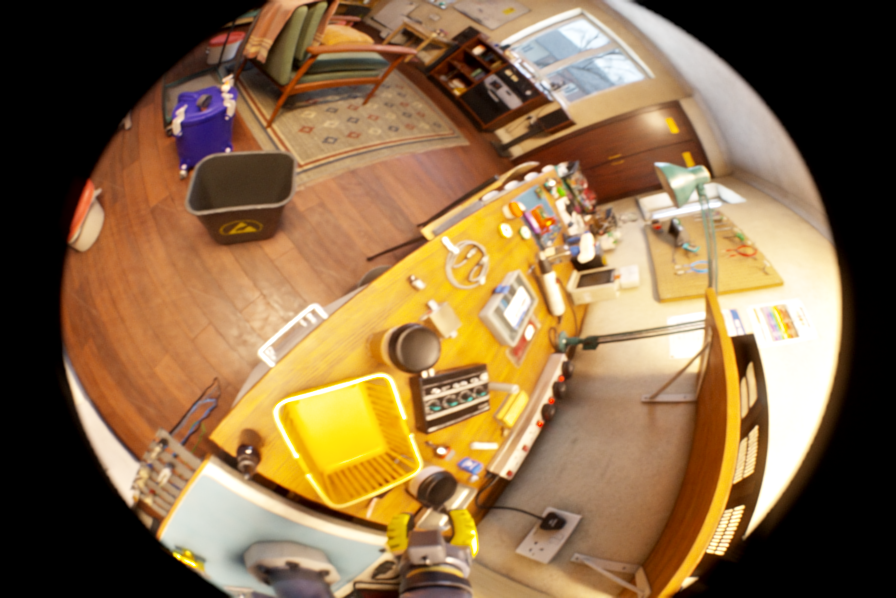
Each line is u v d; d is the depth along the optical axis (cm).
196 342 57.0
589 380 66.5
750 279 39.1
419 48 123.2
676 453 29.7
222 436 17.2
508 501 45.1
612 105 127.6
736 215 61.5
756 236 44.0
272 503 18.0
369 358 33.2
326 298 97.2
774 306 26.5
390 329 28.1
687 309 58.7
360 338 32.7
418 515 30.7
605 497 32.5
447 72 159.1
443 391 36.8
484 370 43.4
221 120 36.7
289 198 56.3
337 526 22.6
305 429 24.9
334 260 101.1
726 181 85.6
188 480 10.5
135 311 35.8
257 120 67.3
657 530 16.3
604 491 34.1
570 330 78.6
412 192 134.1
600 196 202.2
